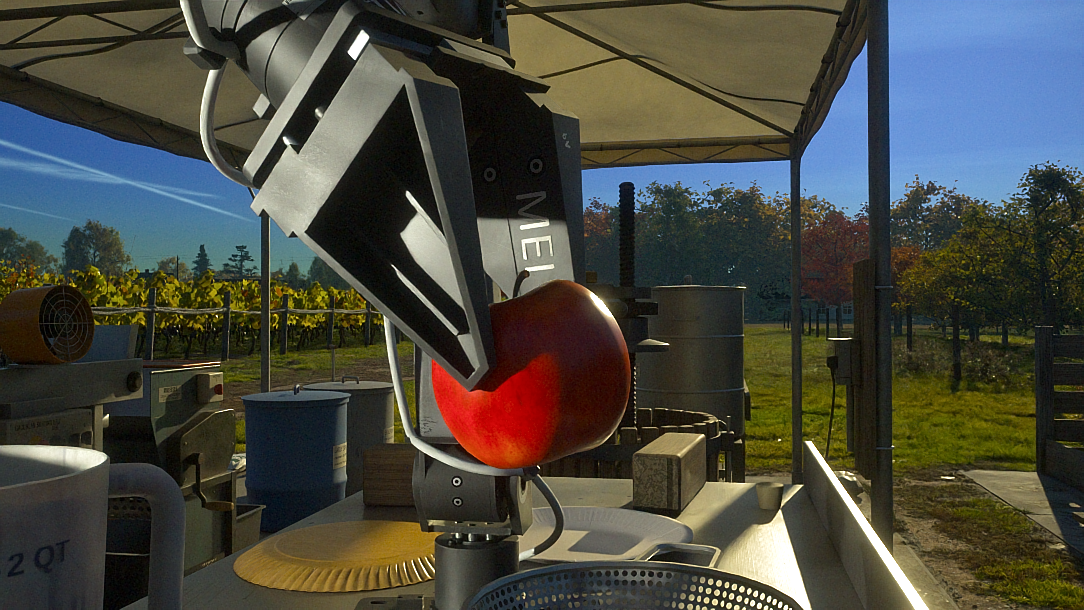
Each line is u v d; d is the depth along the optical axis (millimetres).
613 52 4950
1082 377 6034
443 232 280
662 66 5105
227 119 5376
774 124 5503
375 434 5239
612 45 4983
